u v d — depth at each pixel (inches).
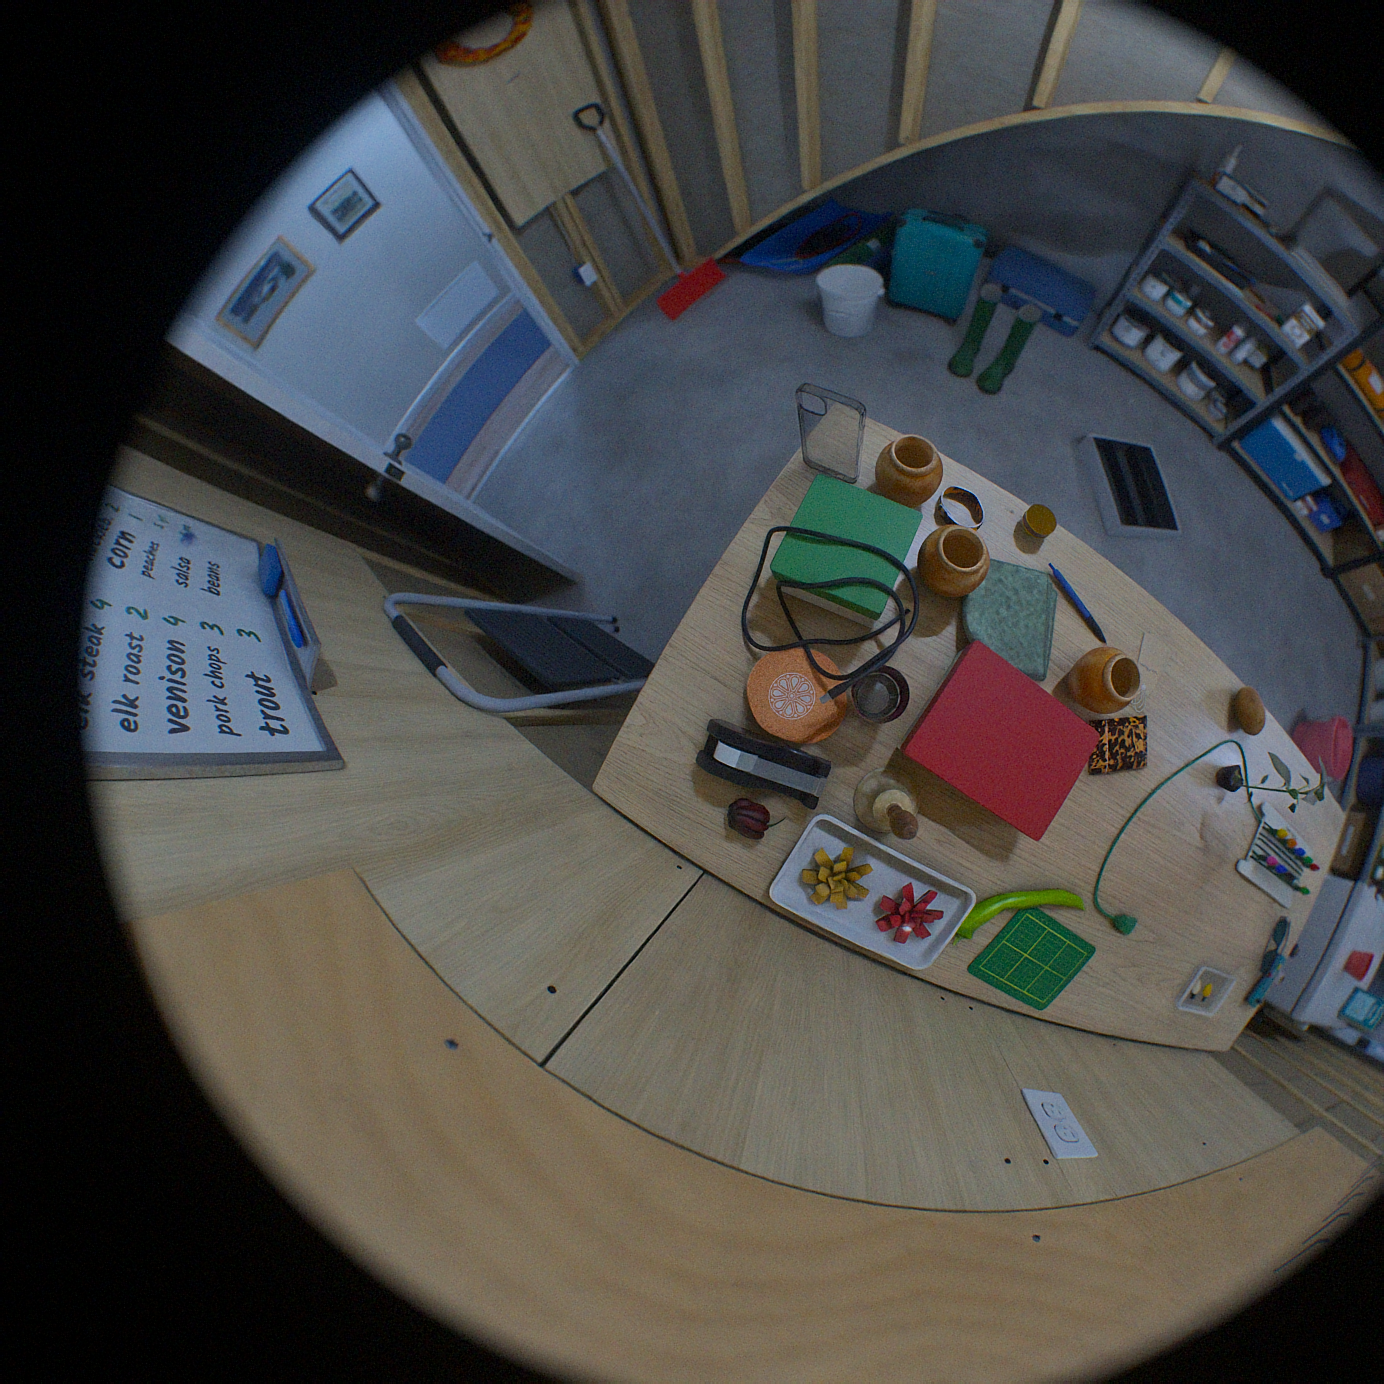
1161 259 38.01
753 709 19.35
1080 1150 7.77
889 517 17.50
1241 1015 18.18
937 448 57.86
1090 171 28.06
